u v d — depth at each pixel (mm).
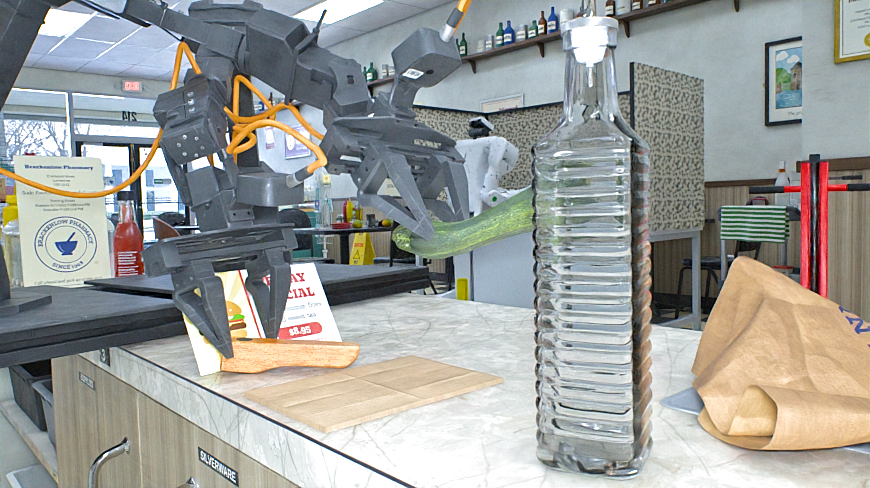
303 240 6095
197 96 674
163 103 686
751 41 5041
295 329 711
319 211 8985
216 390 568
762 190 1870
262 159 11116
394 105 594
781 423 366
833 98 2415
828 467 374
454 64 577
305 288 746
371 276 1060
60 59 9761
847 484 352
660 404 497
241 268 1044
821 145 2453
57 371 1035
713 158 5313
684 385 546
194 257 590
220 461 570
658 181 3529
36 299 778
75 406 958
